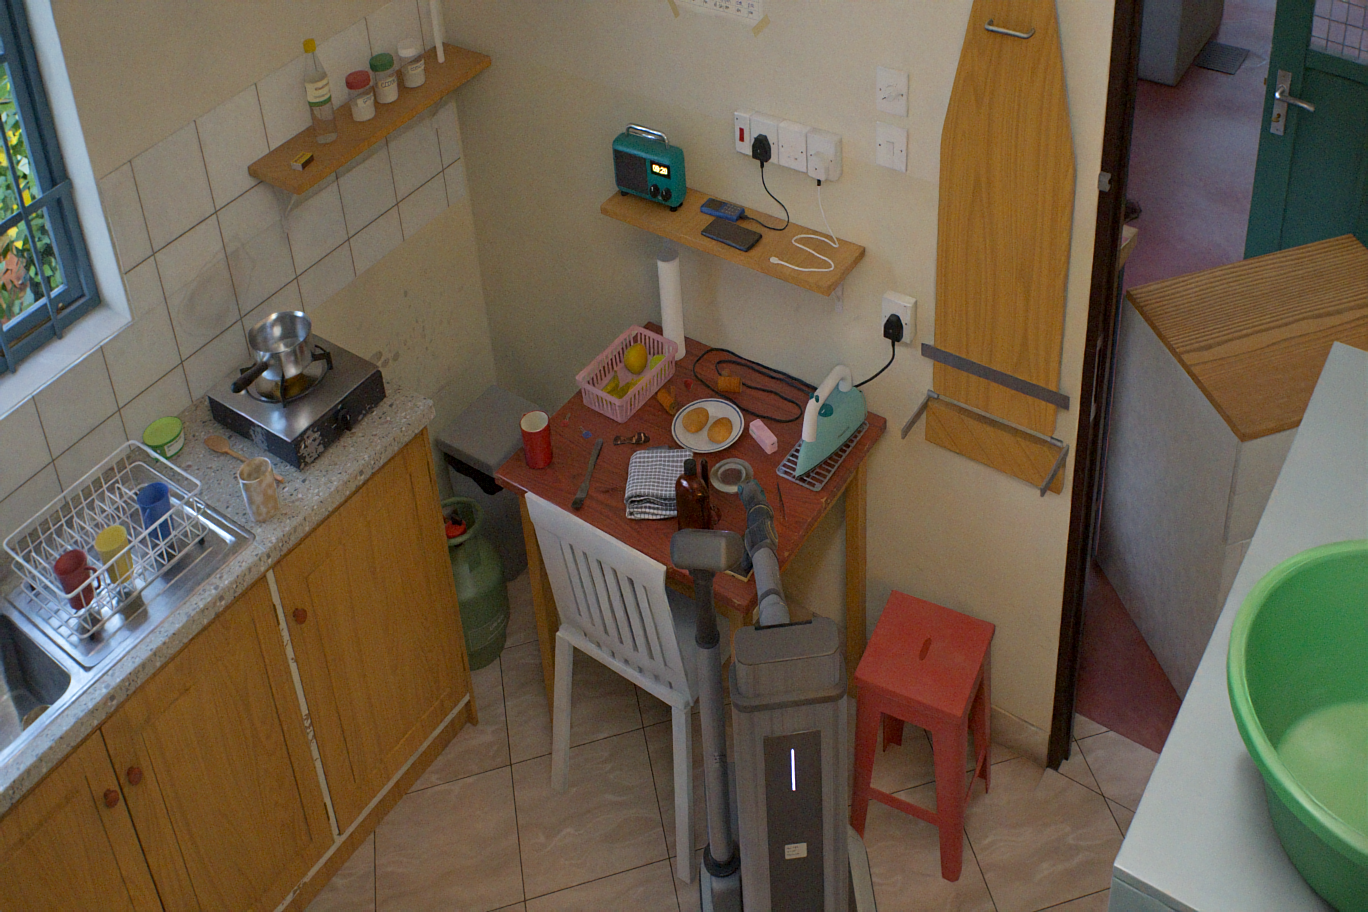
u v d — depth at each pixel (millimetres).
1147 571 3925
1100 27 2767
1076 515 3306
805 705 2594
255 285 3626
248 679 3184
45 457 3204
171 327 3430
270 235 3630
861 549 3684
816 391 3356
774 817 2727
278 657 3247
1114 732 3776
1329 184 4037
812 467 3372
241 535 3137
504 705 4028
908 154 3181
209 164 3416
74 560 2976
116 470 3204
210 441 3399
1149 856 1187
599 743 3893
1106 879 3444
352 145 3550
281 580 3199
